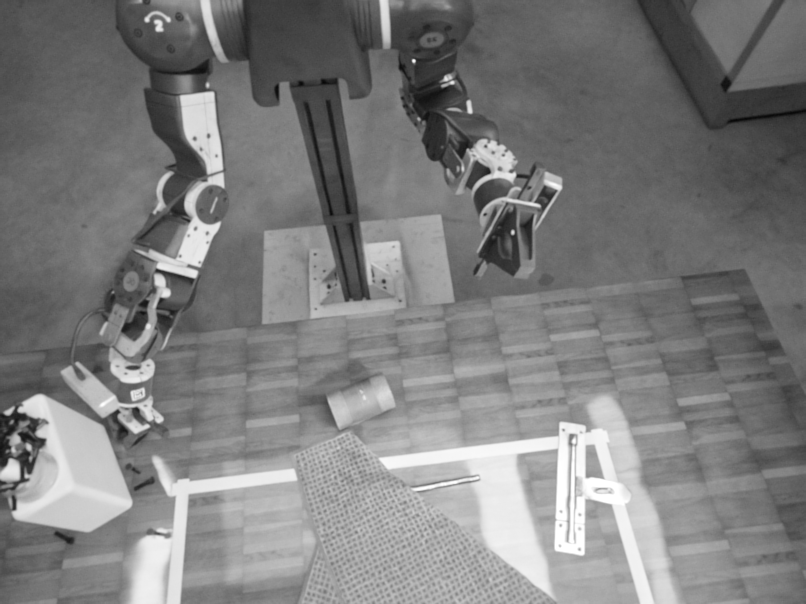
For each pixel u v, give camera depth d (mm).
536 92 2228
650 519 795
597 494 807
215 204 750
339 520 800
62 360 935
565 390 888
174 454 856
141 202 2015
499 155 712
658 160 2046
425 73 747
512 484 822
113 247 1925
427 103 810
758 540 779
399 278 1278
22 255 1919
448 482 816
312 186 2030
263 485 831
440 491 820
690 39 2145
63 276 1874
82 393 726
